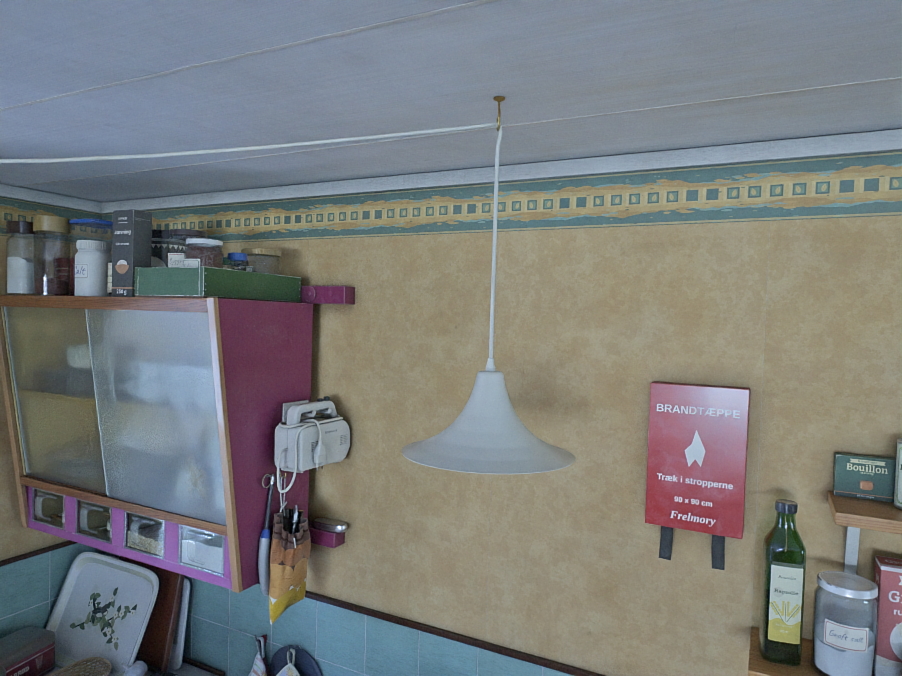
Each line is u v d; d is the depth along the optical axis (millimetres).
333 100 981
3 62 867
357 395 1556
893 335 1053
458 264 1422
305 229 1621
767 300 1138
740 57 781
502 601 1386
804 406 1114
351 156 1321
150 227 1466
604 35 733
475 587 1416
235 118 1086
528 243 1345
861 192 1069
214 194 1749
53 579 1900
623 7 667
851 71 813
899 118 987
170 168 1482
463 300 1418
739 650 1169
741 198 1154
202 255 1334
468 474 1419
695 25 702
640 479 1246
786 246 1123
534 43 759
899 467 996
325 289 1540
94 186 1727
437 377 1452
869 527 947
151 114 1078
